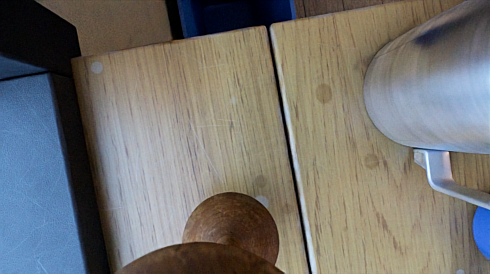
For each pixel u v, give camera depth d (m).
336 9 1.117
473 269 0.205
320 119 0.201
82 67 0.199
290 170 0.203
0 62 0.147
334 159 0.202
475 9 0.117
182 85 0.200
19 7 0.157
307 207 0.202
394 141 0.202
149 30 0.471
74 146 0.185
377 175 0.203
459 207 0.204
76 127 0.192
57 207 0.175
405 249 0.204
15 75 0.173
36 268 0.176
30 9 0.166
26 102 0.174
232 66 0.200
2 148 0.174
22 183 0.175
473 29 0.113
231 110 0.200
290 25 0.200
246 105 0.201
